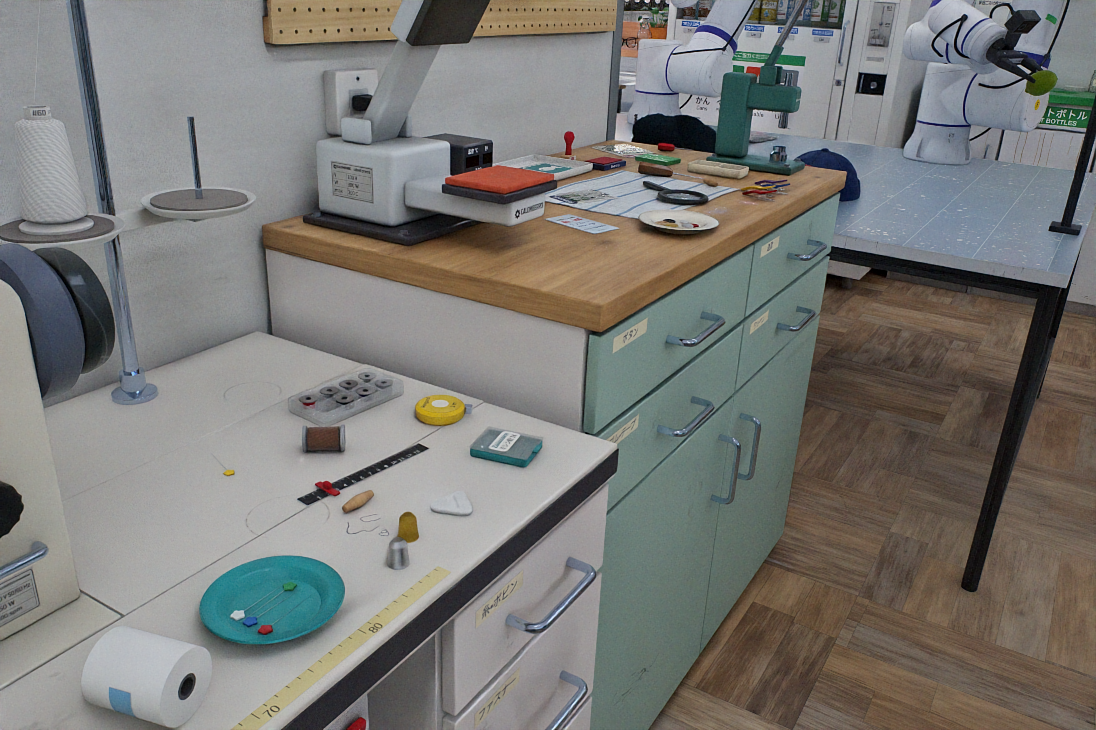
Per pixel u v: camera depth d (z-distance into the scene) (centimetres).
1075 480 245.4
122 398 98.3
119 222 86.8
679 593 143.2
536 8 156.8
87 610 67.0
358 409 99.8
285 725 58.4
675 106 321.5
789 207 142.8
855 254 187.4
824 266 174.3
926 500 232.1
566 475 88.5
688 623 152.0
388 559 73.4
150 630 65.3
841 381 301.3
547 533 85.5
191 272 110.5
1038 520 225.5
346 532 77.8
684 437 126.9
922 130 275.6
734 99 166.2
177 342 111.3
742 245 127.3
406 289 107.3
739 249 126.6
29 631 64.7
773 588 195.0
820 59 365.2
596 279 101.0
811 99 372.0
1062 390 302.4
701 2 385.8
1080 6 374.6
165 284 107.8
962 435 267.8
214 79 106.8
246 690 60.3
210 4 103.9
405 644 68.3
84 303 63.2
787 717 160.5
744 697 164.6
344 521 79.4
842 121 368.4
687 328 117.4
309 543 76.1
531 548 83.3
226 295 116.0
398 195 112.7
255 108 112.9
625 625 124.6
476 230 118.4
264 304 121.9
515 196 105.1
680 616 146.9
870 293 392.2
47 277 60.9
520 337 100.6
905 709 163.5
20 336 59.3
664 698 150.4
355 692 64.1
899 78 356.8
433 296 105.4
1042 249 183.2
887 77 354.4
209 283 113.3
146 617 66.6
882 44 351.2
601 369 97.6
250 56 110.4
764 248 137.9
